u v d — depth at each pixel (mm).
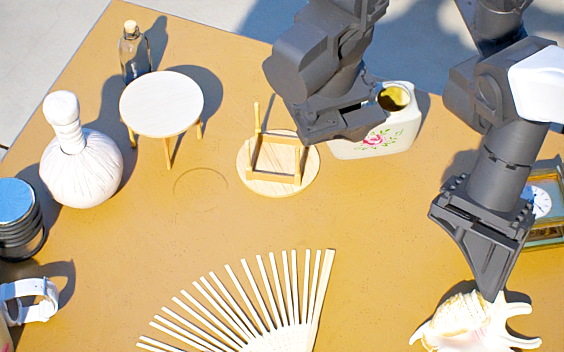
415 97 1683
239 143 1641
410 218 1570
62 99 1480
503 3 1622
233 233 1560
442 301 1499
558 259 1531
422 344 1466
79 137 1516
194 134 1651
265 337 1464
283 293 1509
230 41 1745
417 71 2698
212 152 1633
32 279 1448
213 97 1687
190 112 1574
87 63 1725
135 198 1592
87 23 2793
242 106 1677
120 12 1781
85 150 1532
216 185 1603
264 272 1522
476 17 1717
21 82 2695
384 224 1565
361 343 1468
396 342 1468
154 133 1556
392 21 2784
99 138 1551
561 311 1488
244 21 2788
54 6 2826
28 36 2773
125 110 1578
